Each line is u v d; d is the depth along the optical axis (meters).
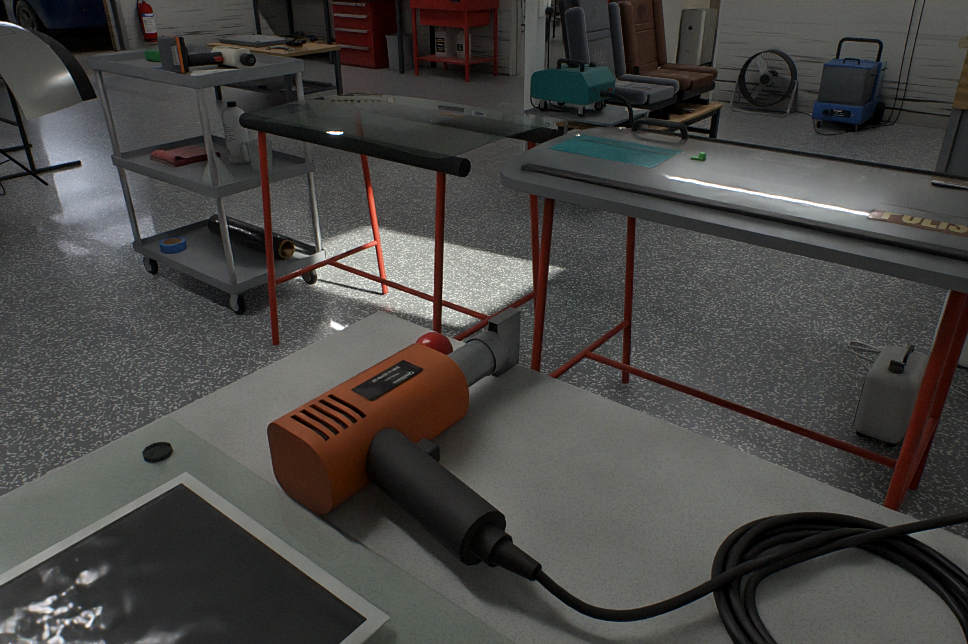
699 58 7.762
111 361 2.552
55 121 5.976
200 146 3.194
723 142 1.912
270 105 6.485
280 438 0.554
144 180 4.481
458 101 6.577
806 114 5.985
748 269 3.213
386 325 0.836
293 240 3.153
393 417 0.576
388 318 0.851
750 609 0.471
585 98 3.744
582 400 0.697
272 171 2.840
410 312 2.869
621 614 0.453
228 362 2.540
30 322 2.819
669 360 2.528
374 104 2.522
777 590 0.493
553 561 0.517
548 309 2.882
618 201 1.504
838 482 1.958
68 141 5.373
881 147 5.037
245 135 2.908
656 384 2.393
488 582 0.501
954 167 3.309
